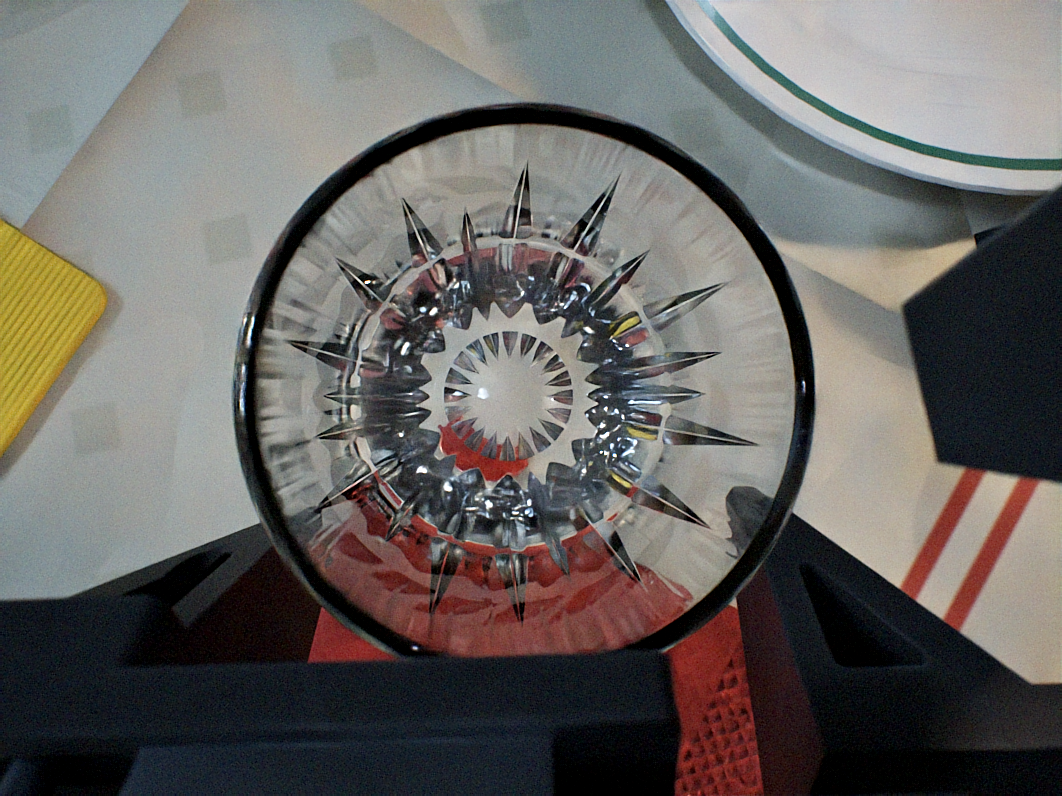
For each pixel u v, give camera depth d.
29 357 0.242
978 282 0.060
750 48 0.229
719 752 0.220
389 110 0.253
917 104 0.230
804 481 0.231
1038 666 0.221
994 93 0.234
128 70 0.258
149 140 0.254
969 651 0.093
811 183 0.245
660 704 0.065
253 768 0.066
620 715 0.064
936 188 0.243
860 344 0.237
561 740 0.066
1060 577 0.225
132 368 0.243
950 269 0.062
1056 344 0.055
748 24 0.232
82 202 0.252
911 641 0.095
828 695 0.090
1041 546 0.226
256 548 0.109
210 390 0.241
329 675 0.070
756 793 0.218
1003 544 0.227
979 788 0.089
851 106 0.227
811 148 0.246
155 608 0.079
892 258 0.240
